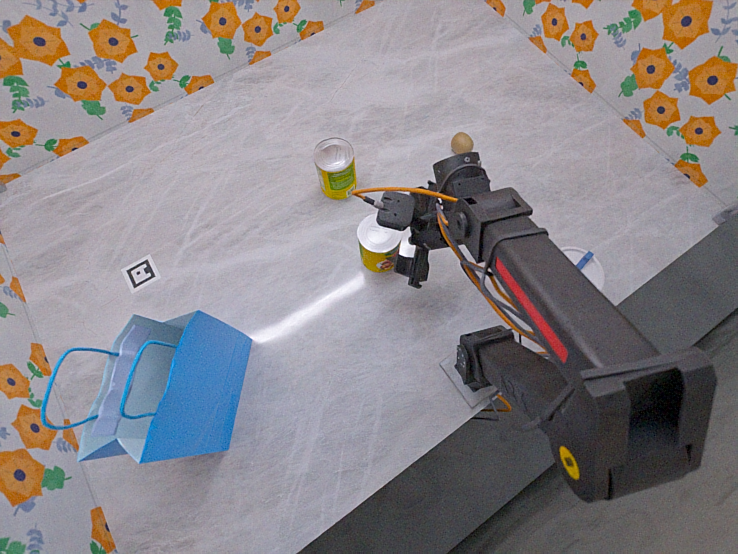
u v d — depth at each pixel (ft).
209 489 1.979
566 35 2.787
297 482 1.986
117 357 1.558
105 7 2.197
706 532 2.278
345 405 2.116
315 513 1.936
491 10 3.201
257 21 2.771
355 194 1.633
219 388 1.888
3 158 2.518
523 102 2.852
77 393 2.155
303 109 2.854
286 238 2.480
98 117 2.661
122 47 2.406
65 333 2.277
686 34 2.175
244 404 2.124
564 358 0.985
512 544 3.541
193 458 2.031
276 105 2.870
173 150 2.736
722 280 5.283
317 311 2.306
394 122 2.801
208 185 2.629
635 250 2.421
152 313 2.314
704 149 2.420
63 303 2.343
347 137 2.758
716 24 2.039
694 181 2.580
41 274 2.412
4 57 2.114
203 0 2.460
